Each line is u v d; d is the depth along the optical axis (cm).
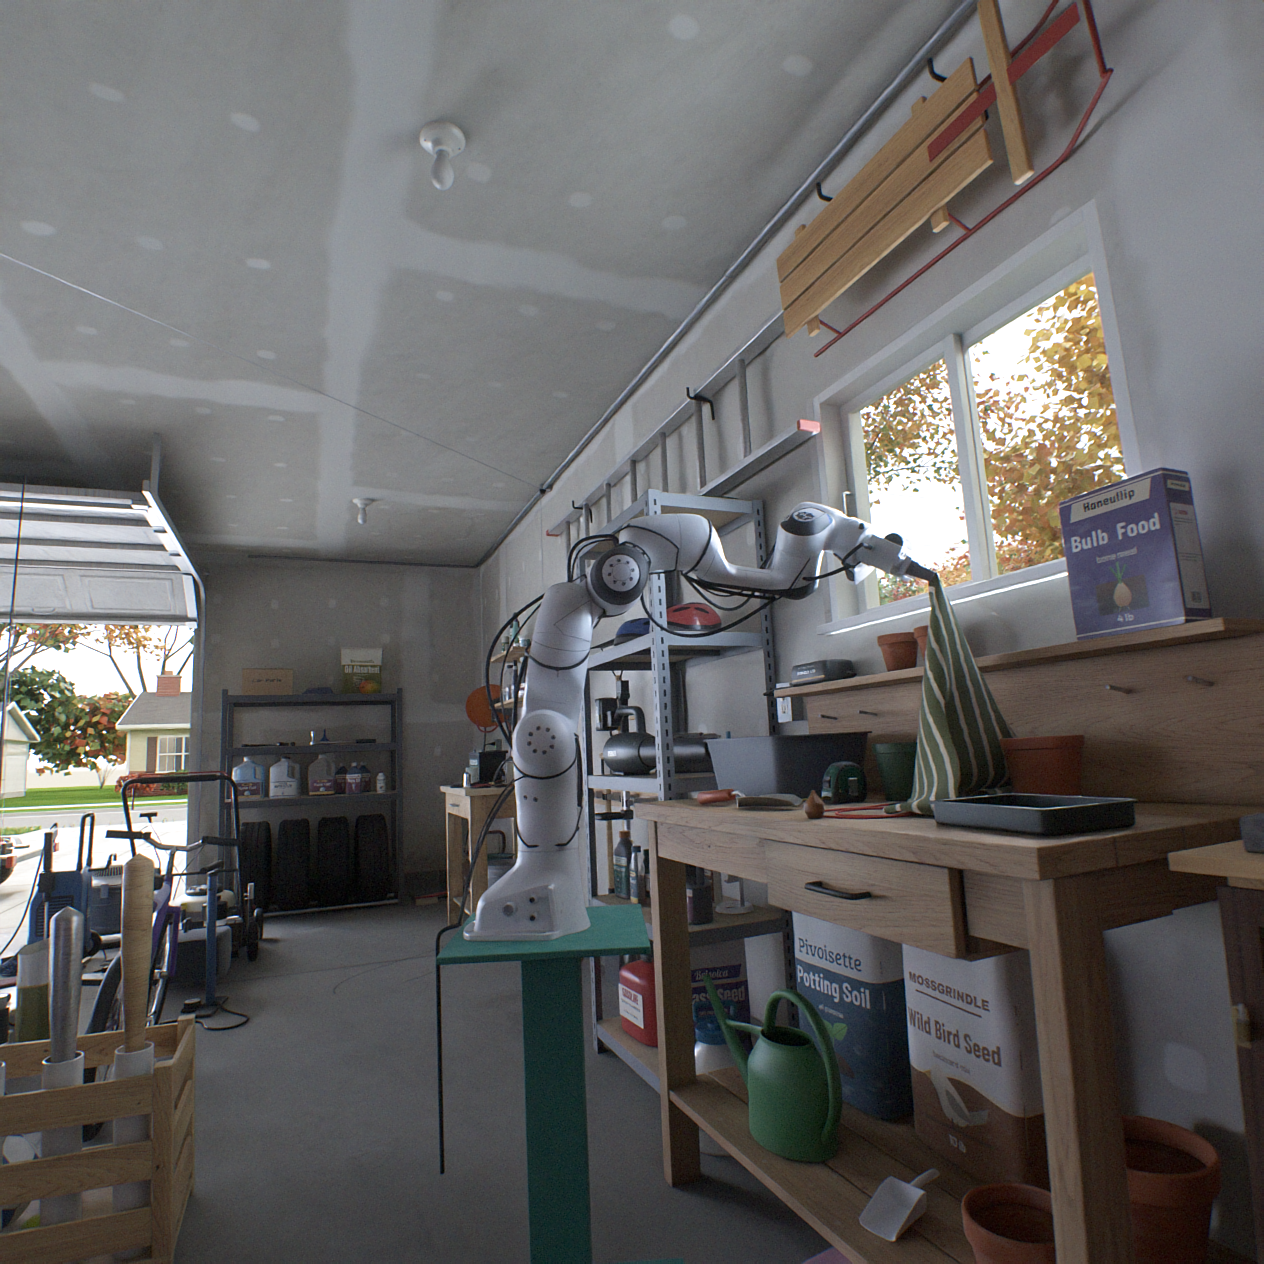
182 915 398.3
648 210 227.5
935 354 186.0
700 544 145.5
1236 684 114.8
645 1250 153.0
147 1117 153.2
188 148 193.4
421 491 461.0
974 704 137.4
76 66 166.9
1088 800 105.4
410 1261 151.9
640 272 257.8
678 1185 176.4
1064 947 86.1
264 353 296.0
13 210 209.9
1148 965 128.2
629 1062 233.1
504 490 466.6
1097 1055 85.7
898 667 173.1
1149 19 128.9
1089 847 89.1
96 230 221.0
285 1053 267.8
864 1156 144.9
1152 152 129.0
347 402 341.1
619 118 192.7
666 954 184.2
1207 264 120.9
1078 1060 84.4
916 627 165.4
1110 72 127.3
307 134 191.9
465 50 170.8
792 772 170.1
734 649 256.3
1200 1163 110.5
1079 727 139.4
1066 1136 84.0
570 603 140.3
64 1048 149.5
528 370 321.2
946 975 143.0
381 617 613.1
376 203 218.4
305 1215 168.9
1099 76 138.0
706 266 256.1
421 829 599.7
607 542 278.8
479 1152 195.4
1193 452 123.2
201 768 546.0
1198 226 122.1
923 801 124.2
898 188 170.8
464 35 167.0
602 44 171.2
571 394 345.0
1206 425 121.3
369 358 304.6
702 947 222.2
